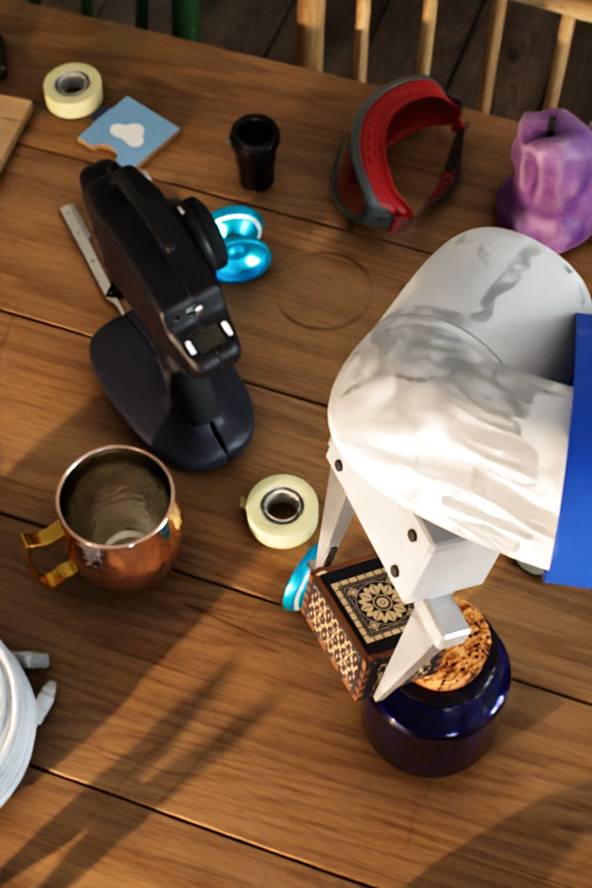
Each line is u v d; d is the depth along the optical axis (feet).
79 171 4.419
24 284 4.197
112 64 4.657
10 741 3.290
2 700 3.333
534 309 1.888
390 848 3.339
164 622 3.642
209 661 3.586
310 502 3.738
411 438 1.809
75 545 3.440
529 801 3.392
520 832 3.354
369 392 1.835
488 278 1.897
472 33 8.206
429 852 3.333
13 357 4.066
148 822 3.378
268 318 4.122
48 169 4.426
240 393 3.898
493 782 3.417
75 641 3.618
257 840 3.353
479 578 2.269
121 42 4.709
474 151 4.441
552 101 4.743
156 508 3.724
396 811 3.385
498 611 3.647
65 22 4.764
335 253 4.237
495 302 1.879
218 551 3.744
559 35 4.567
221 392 3.881
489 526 1.823
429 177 4.388
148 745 3.475
